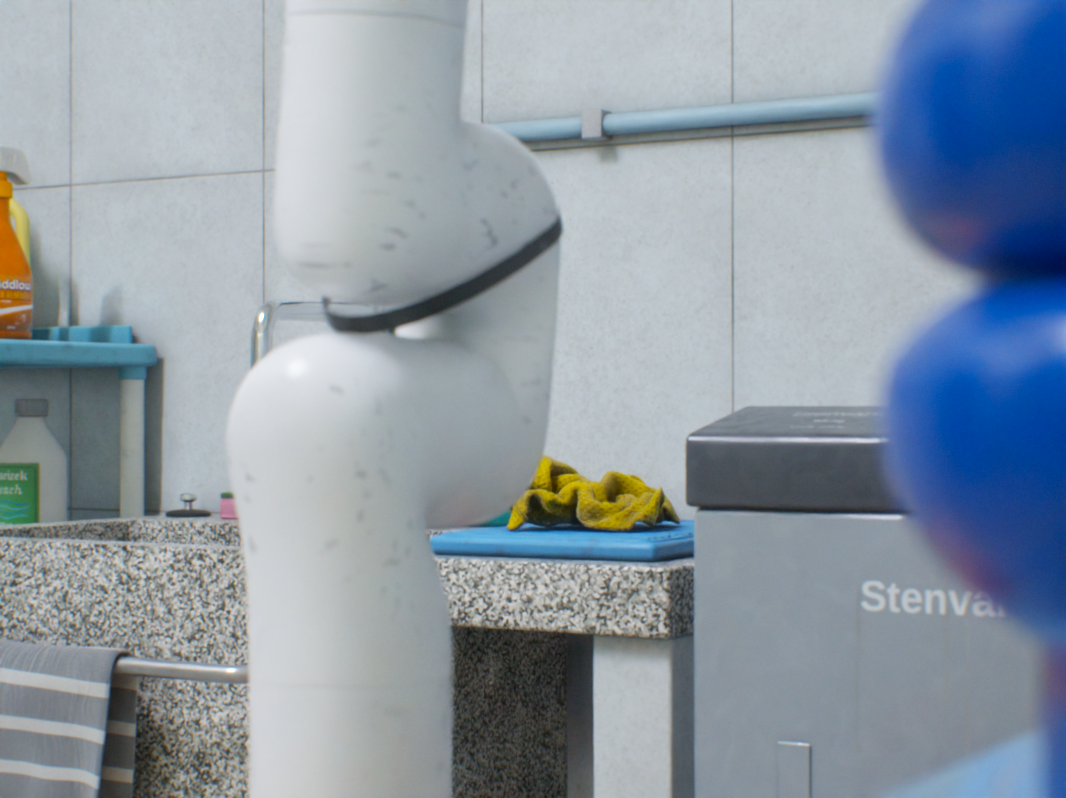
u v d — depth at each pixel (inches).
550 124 87.70
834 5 82.13
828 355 82.18
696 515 56.70
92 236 101.80
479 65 90.51
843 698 54.47
